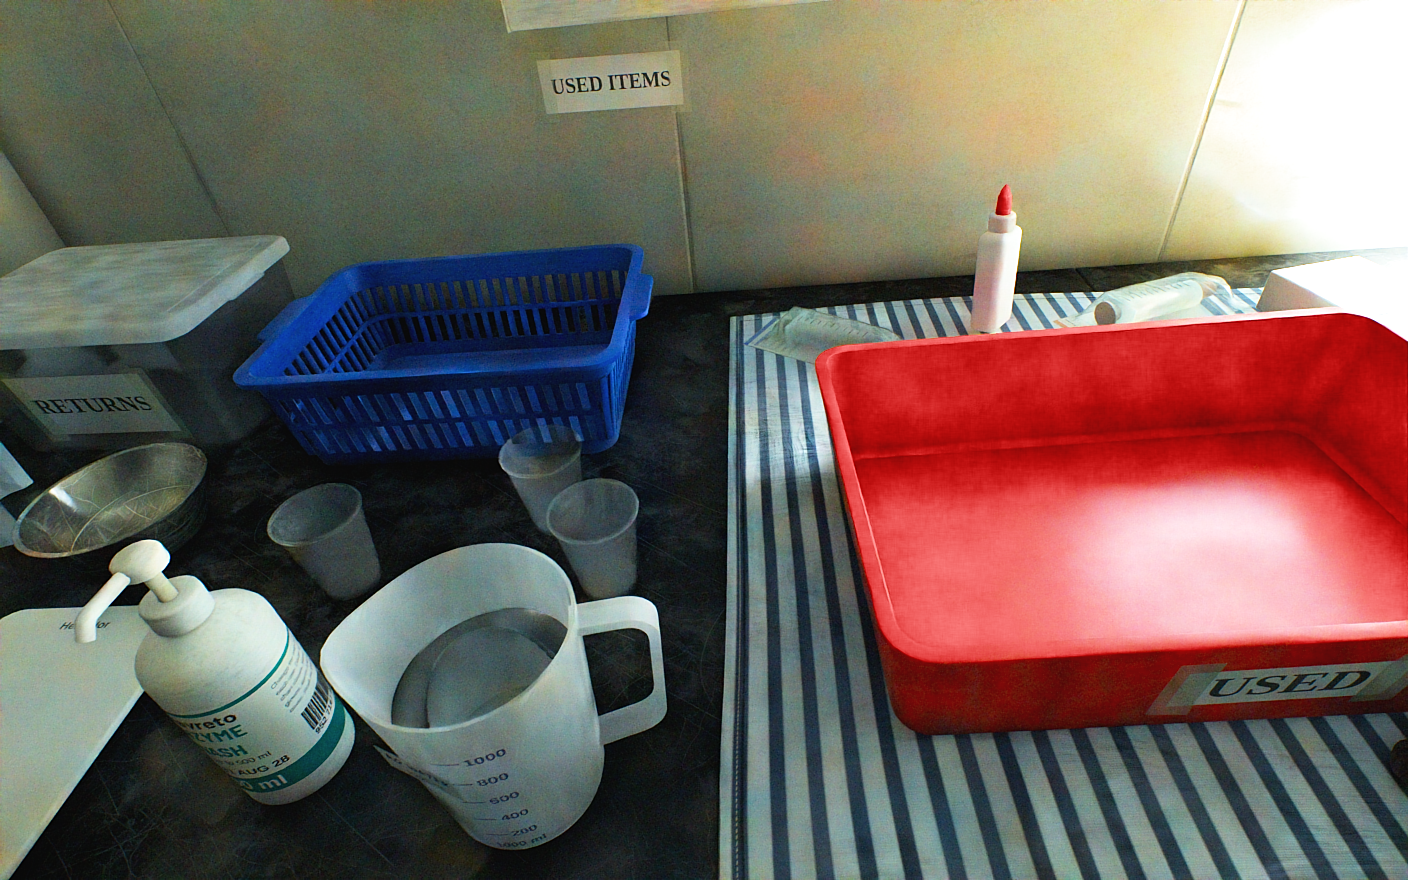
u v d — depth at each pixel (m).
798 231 0.911
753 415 0.733
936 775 0.431
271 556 0.635
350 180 0.889
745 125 0.833
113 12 0.783
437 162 0.872
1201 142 0.828
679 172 0.870
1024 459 0.639
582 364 0.612
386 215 0.915
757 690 0.487
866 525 0.447
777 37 0.776
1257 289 0.839
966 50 0.778
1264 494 0.580
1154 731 0.440
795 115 0.825
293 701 0.423
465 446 0.701
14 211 0.892
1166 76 0.787
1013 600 0.521
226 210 0.918
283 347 0.708
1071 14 0.754
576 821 0.431
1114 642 0.367
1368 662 0.386
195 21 0.785
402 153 0.866
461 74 0.810
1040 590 0.526
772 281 0.955
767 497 0.636
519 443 0.697
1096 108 0.810
